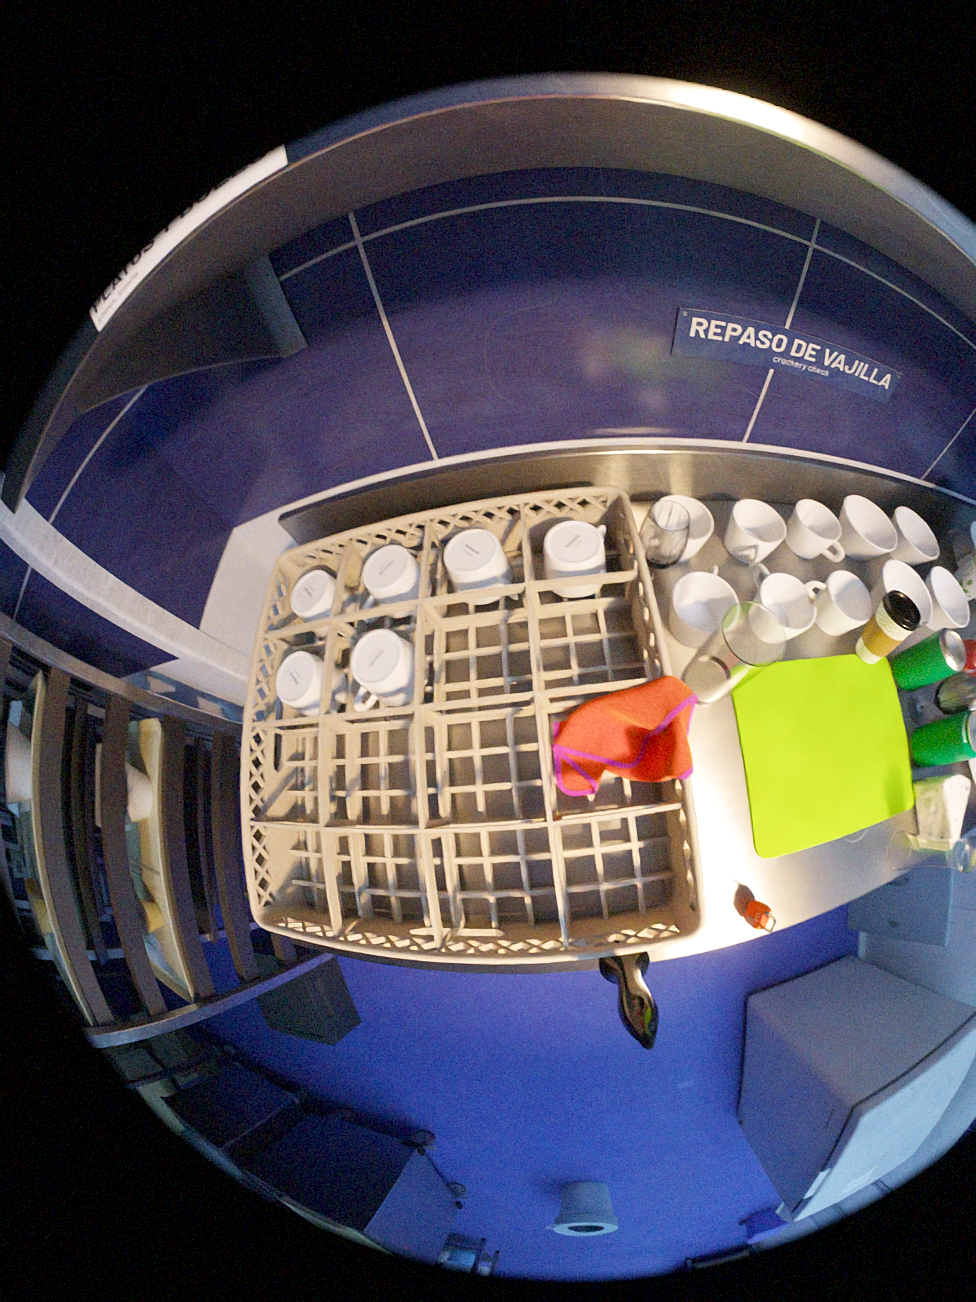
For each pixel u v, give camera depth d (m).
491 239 0.166
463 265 0.189
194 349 0.090
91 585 0.157
